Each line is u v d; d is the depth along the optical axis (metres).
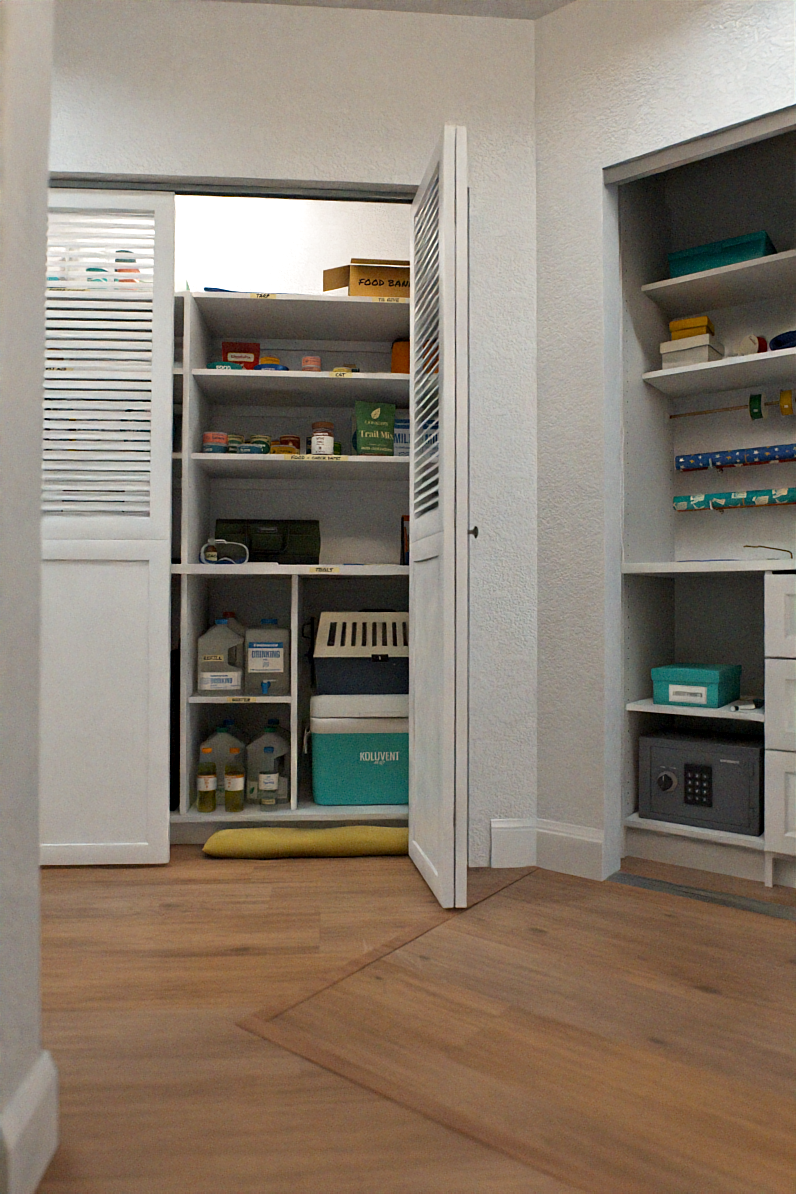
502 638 2.342
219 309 2.718
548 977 1.628
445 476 1.990
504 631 2.343
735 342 2.683
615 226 2.321
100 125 2.274
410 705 2.381
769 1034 1.400
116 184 2.320
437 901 2.051
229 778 2.537
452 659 1.985
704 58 2.071
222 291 2.661
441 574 2.009
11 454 0.989
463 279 2.004
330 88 2.330
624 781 2.411
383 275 2.762
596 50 2.260
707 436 2.737
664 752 2.377
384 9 2.343
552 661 2.319
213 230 3.030
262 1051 1.351
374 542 3.058
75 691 2.292
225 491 3.016
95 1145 1.104
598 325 2.247
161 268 2.327
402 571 2.563
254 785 2.643
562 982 1.605
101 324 2.320
